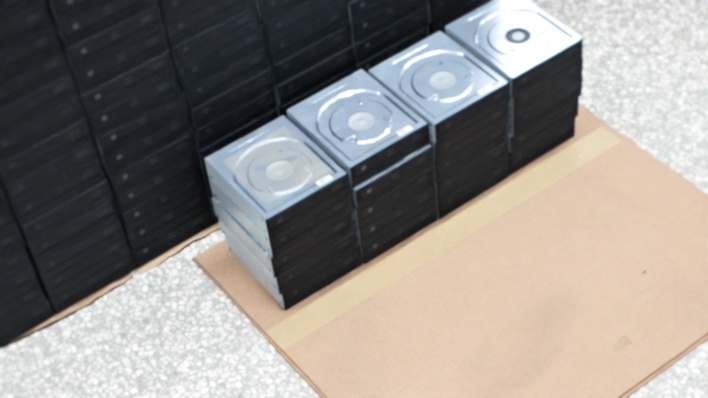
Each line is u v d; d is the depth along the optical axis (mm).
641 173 2265
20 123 1891
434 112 2094
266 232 2004
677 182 2246
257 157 2060
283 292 2107
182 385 2075
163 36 1948
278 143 2078
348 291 2156
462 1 2299
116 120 1991
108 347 2133
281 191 2011
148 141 2060
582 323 2080
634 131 2338
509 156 2256
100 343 2139
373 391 2032
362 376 2051
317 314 2132
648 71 2429
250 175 2037
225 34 2021
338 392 2036
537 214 2226
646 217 2204
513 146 2239
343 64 2215
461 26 2212
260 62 2100
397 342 2085
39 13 1797
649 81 2413
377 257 2195
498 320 2096
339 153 2051
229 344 2118
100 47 1889
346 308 2135
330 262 2131
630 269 2139
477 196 2262
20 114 1881
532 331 2078
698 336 2048
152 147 2073
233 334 2129
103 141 2003
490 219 2227
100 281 2188
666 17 2517
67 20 1829
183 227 2227
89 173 2026
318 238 2077
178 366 2099
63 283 2137
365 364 2064
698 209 2206
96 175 2038
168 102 2033
